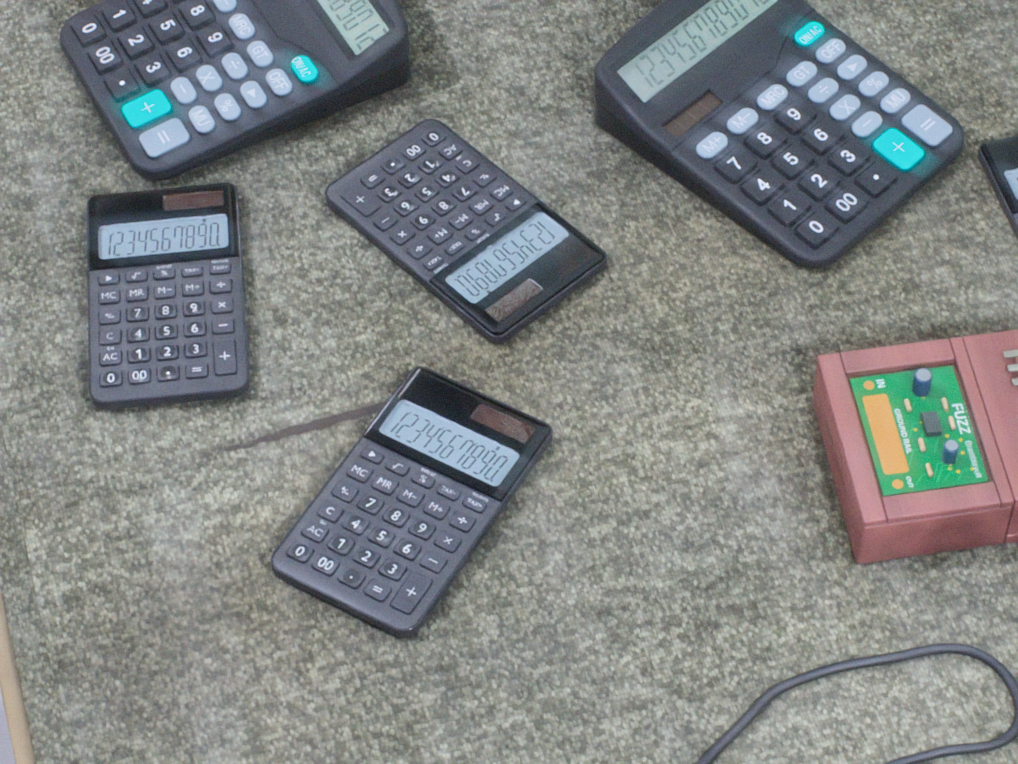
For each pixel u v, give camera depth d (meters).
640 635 1.089
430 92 1.275
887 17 1.305
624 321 1.189
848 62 1.259
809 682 1.074
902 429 1.112
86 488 1.136
